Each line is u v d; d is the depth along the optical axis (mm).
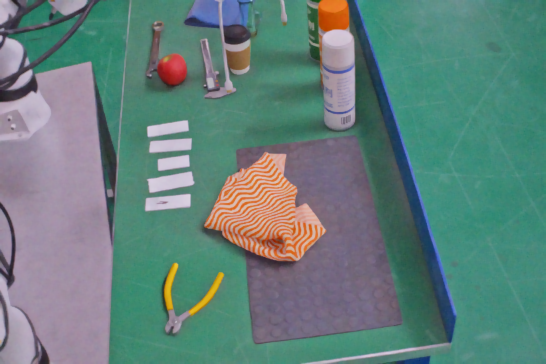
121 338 1320
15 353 1280
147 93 1793
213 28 1960
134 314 1355
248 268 1407
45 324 1572
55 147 1963
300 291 1363
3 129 1993
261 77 1802
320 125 1670
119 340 1317
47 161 1927
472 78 3051
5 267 1234
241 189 1517
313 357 1268
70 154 1939
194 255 1441
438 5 3435
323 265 1400
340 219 1474
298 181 1553
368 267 1388
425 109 2937
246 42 1751
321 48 1672
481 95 2973
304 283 1374
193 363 1276
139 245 1468
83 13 957
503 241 2456
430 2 3456
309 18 1757
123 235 1489
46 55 924
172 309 1351
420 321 1300
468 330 2231
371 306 1328
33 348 1329
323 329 1302
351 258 1406
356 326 1301
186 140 1664
